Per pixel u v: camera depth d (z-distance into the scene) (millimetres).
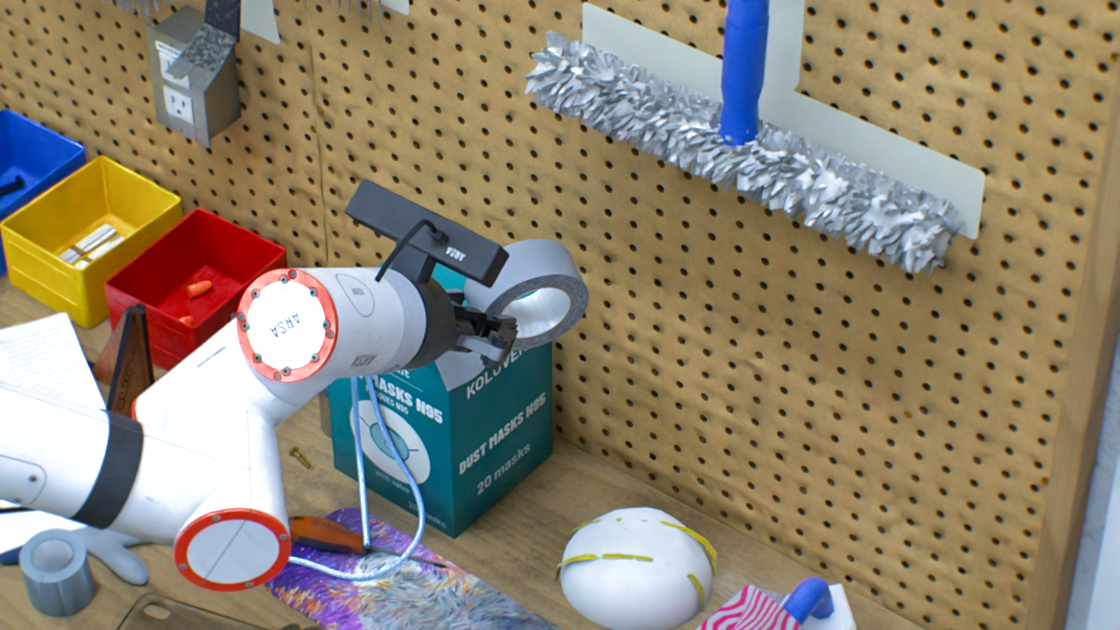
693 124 2046
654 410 2366
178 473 1844
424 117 2340
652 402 2362
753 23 1956
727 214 2169
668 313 2282
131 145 2646
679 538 2297
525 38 2203
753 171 2016
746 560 2345
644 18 2105
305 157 2479
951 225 1957
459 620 2293
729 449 2332
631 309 2310
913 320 2104
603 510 2391
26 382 2502
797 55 2025
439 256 2006
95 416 1834
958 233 2023
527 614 2297
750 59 1975
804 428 2255
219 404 1919
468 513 2365
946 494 2192
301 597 2313
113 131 2652
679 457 2381
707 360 2285
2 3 2649
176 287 2607
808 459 2274
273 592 2318
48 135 2683
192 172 2606
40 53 2656
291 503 2401
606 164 2228
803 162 1997
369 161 2423
